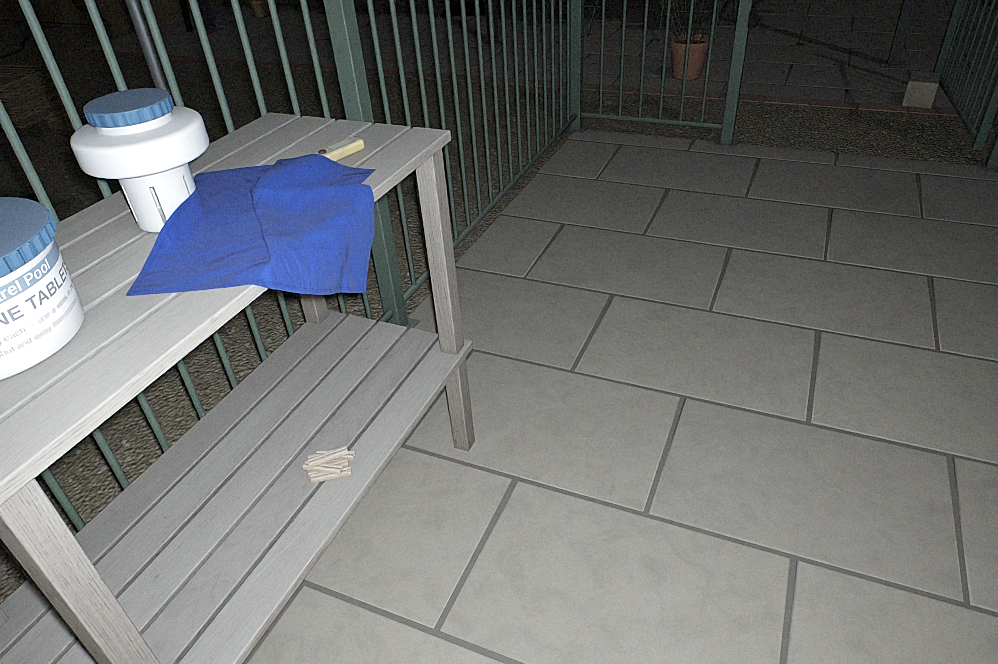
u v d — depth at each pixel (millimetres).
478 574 1402
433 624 1320
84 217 1038
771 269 2260
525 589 1369
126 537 1151
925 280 2160
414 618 1332
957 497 1489
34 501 649
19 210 759
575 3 3027
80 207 2969
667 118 3432
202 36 1238
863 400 1743
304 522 1155
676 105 3576
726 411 1739
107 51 1078
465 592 1371
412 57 4614
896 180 2729
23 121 3833
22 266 700
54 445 646
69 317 769
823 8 5063
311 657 1280
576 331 2048
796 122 3291
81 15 5965
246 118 3798
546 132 2990
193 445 1318
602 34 3075
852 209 2559
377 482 1616
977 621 1263
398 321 2062
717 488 1543
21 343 719
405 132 1267
